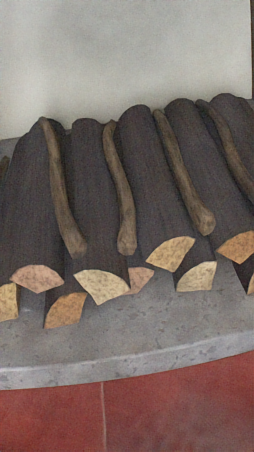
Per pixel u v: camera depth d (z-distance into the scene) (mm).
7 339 554
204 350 500
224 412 443
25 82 1010
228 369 492
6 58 994
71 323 561
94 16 964
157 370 510
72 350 524
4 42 984
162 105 1019
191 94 1011
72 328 555
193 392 477
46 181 724
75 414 483
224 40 973
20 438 463
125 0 953
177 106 874
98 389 509
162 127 803
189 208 597
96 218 625
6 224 694
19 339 551
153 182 682
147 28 969
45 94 1017
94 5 958
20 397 514
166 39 975
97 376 513
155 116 869
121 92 1012
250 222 556
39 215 648
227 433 420
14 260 591
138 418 463
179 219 597
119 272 541
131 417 466
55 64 996
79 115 1030
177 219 597
